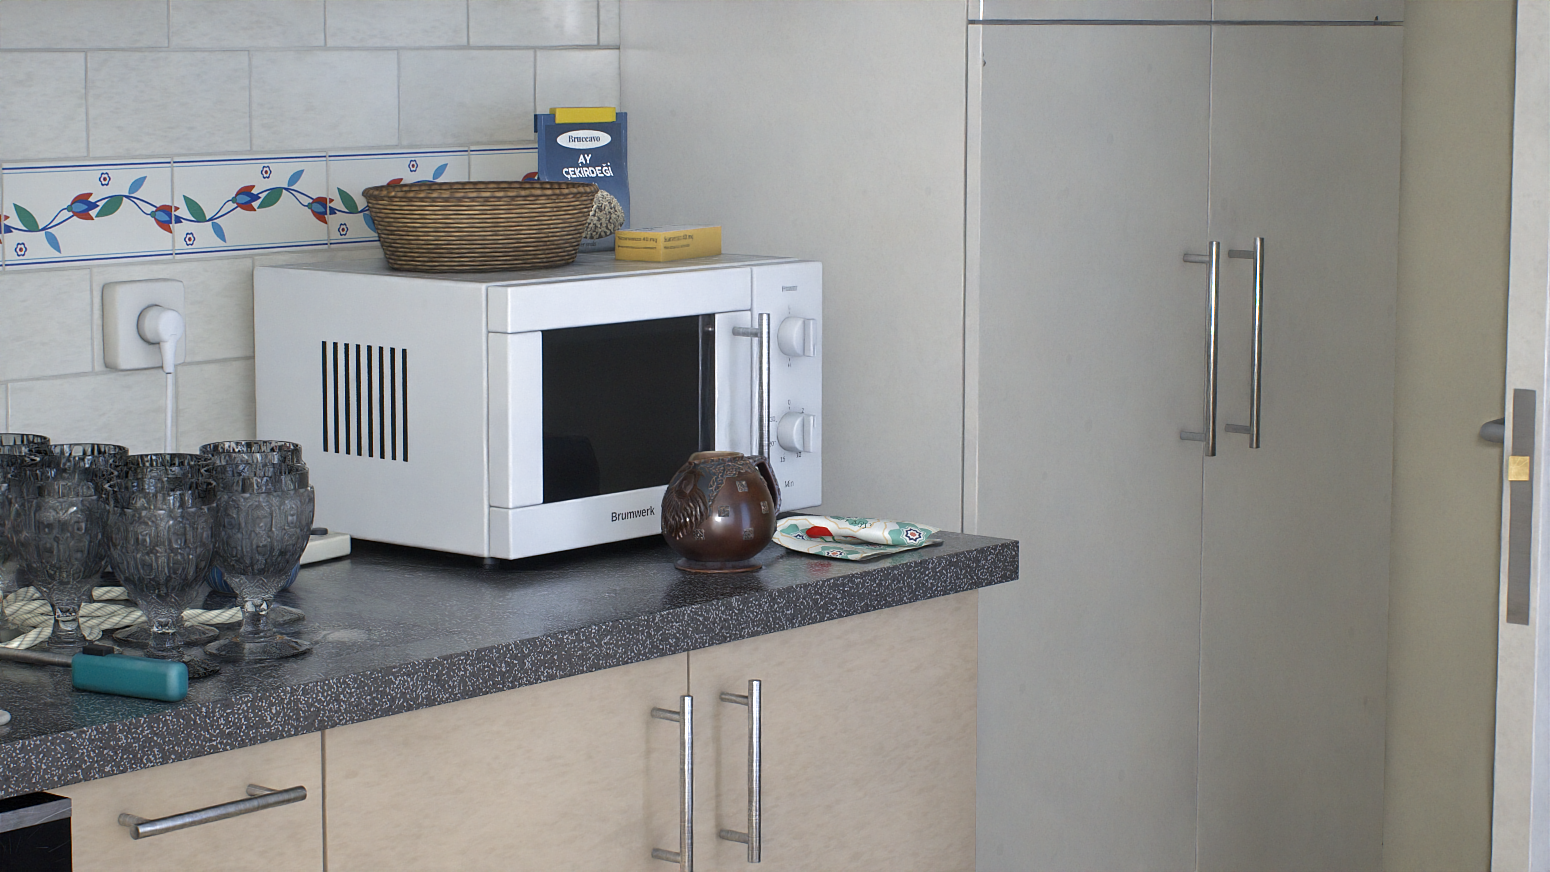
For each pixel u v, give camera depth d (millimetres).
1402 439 4092
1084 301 3526
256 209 3280
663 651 2864
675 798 2954
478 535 3069
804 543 3176
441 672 2658
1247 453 3805
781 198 3535
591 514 3124
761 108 3541
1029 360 3457
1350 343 3965
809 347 3307
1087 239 3520
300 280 3196
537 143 3580
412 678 2633
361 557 3148
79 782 2384
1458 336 4029
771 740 3052
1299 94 3828
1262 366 3815
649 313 3164
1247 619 3835
